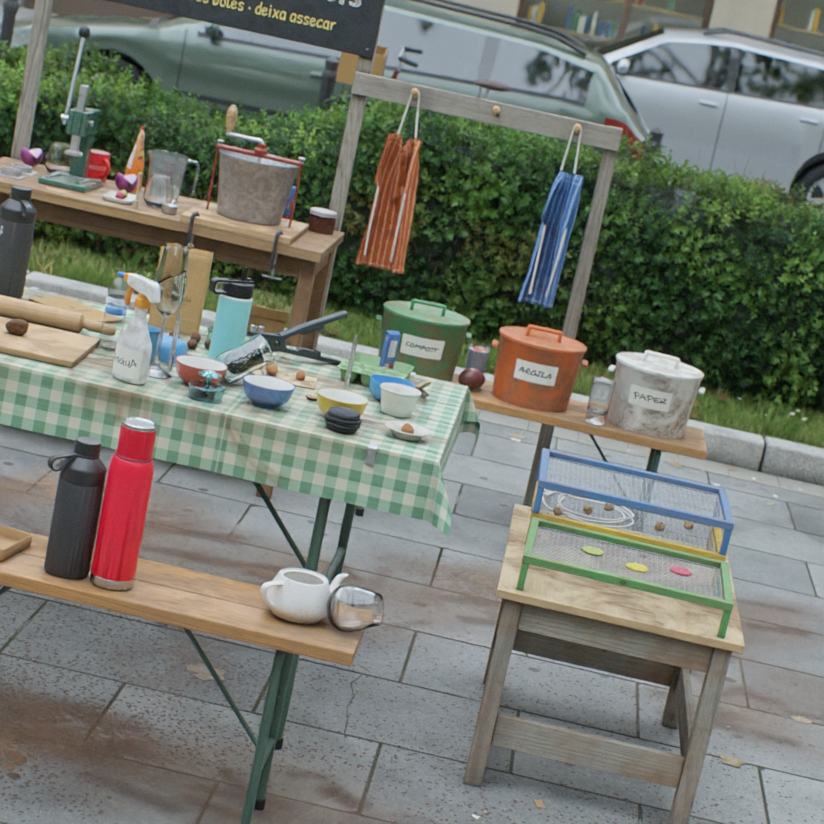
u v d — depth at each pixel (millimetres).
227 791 4095
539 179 8530
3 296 4598
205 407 4188
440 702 4826
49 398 4199
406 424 4286
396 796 4246
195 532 5705
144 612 3753
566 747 4350
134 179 6246
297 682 4758
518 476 7095
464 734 4661
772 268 8611
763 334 8604
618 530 4612
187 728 4363
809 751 5025
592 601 4315
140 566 3956
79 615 4886
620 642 4288
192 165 8743
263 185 6011
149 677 4599
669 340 8738
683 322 8630
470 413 4953
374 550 5896
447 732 4651
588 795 4465
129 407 4189
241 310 4534
